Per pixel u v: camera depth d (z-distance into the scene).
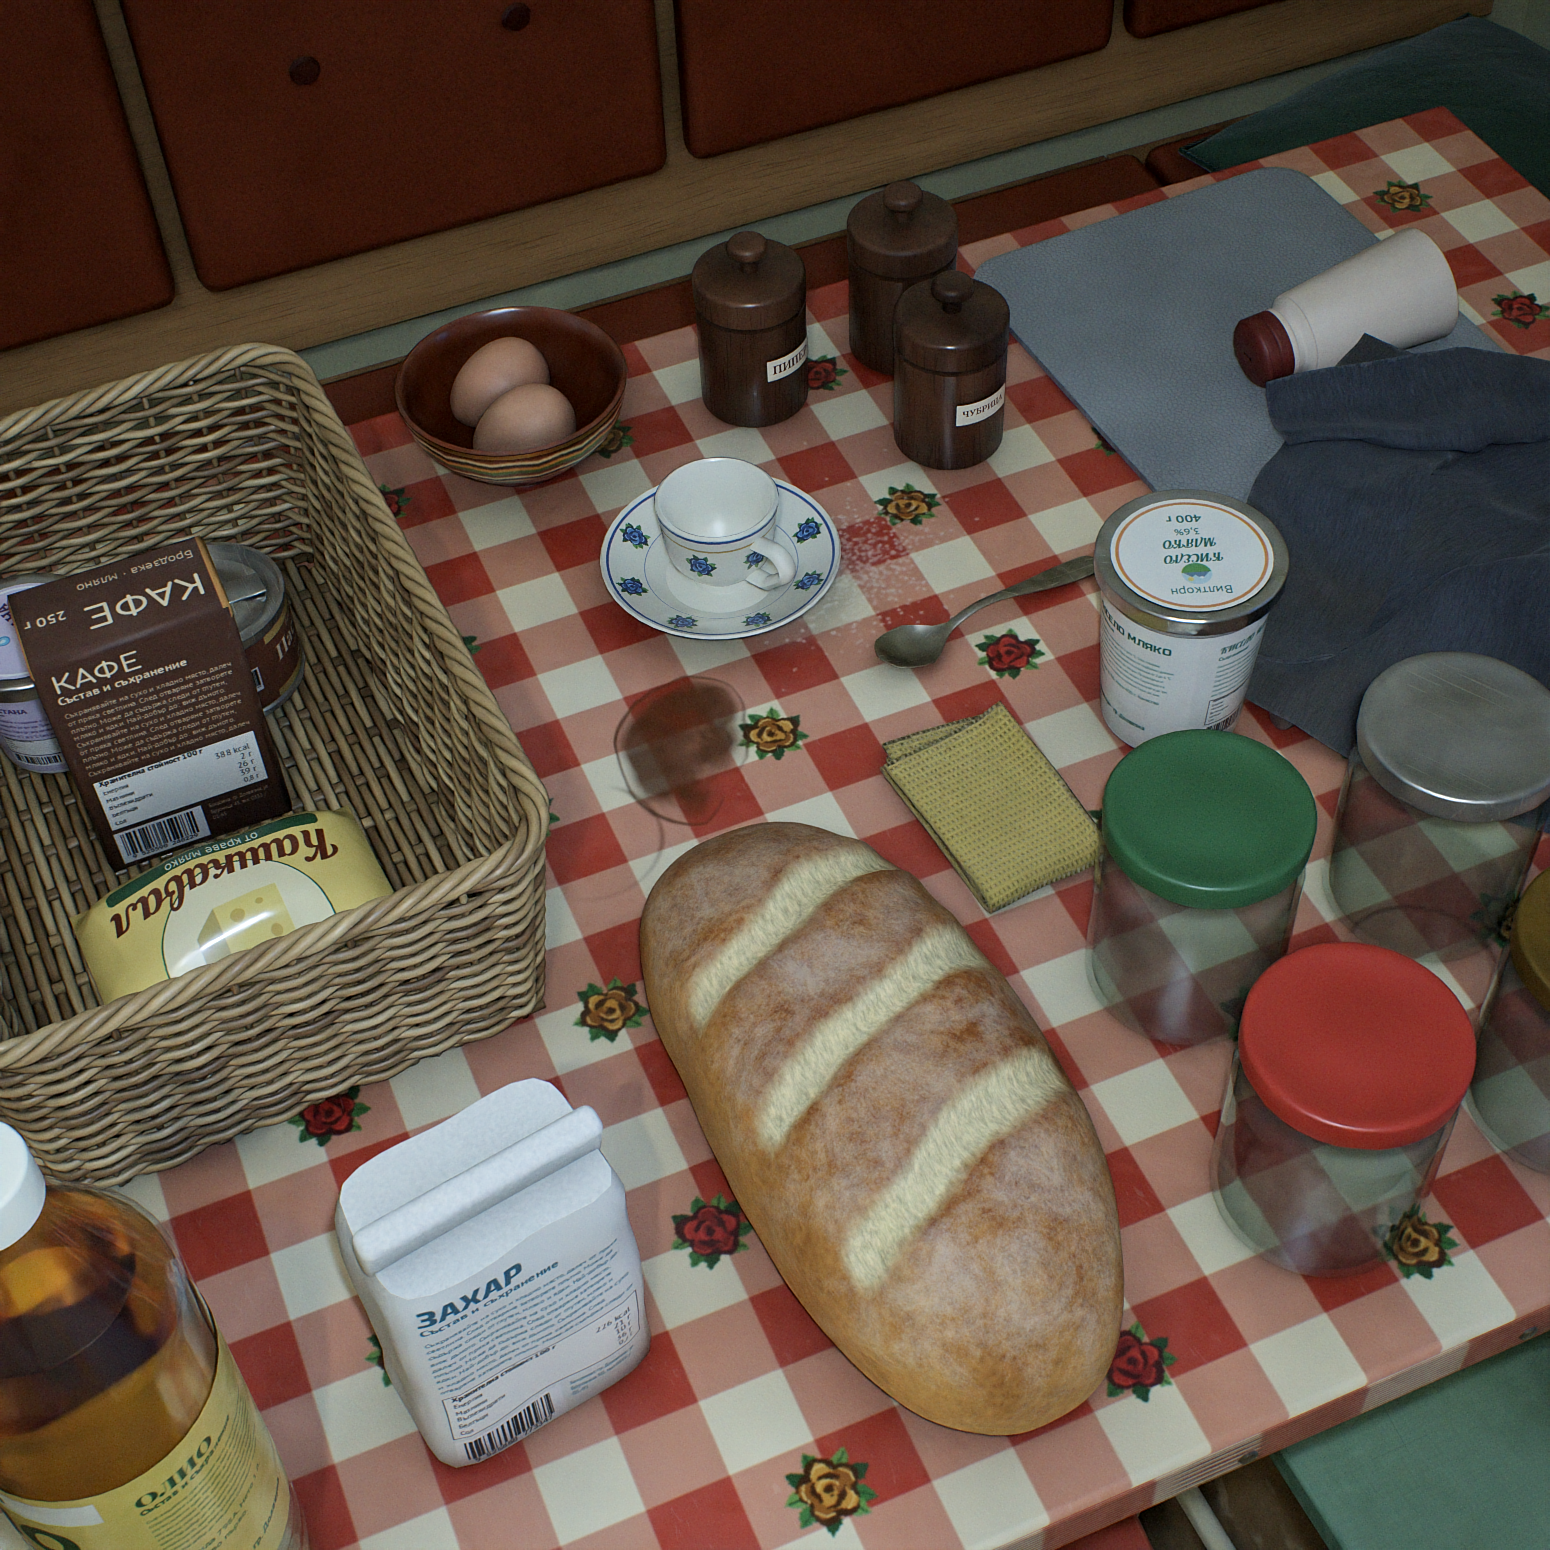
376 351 1.795
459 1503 0.828
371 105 1.564
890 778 1.044
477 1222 0.756
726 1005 0.873
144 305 1.604
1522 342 1.235
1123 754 1.052
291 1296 0.885
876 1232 0.816
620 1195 0.771
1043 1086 0.853
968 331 1.126
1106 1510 0.829
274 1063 0.892
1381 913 0.987
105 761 0.965
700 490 1.122
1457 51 1.796
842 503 1.170
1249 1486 1.584
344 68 1.536
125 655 0.928
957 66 1.739
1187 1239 0.887
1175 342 1.238
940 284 1.122
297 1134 0.933
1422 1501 1.119
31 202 1.514
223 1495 0.701
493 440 1.152
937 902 0.919
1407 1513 1.116
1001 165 1.916
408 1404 0.840
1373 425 1.168
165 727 0.965
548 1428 0.846
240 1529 0.720
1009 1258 0.805
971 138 1.836
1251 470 1.169
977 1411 0.810
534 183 1.661
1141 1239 0.888
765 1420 0.845
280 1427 0.850
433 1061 0.954
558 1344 0.807
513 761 0.890
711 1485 0.829
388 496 1.186
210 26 1.477
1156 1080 0.935
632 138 1.668
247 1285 0.889
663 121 1.675
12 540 1.076
